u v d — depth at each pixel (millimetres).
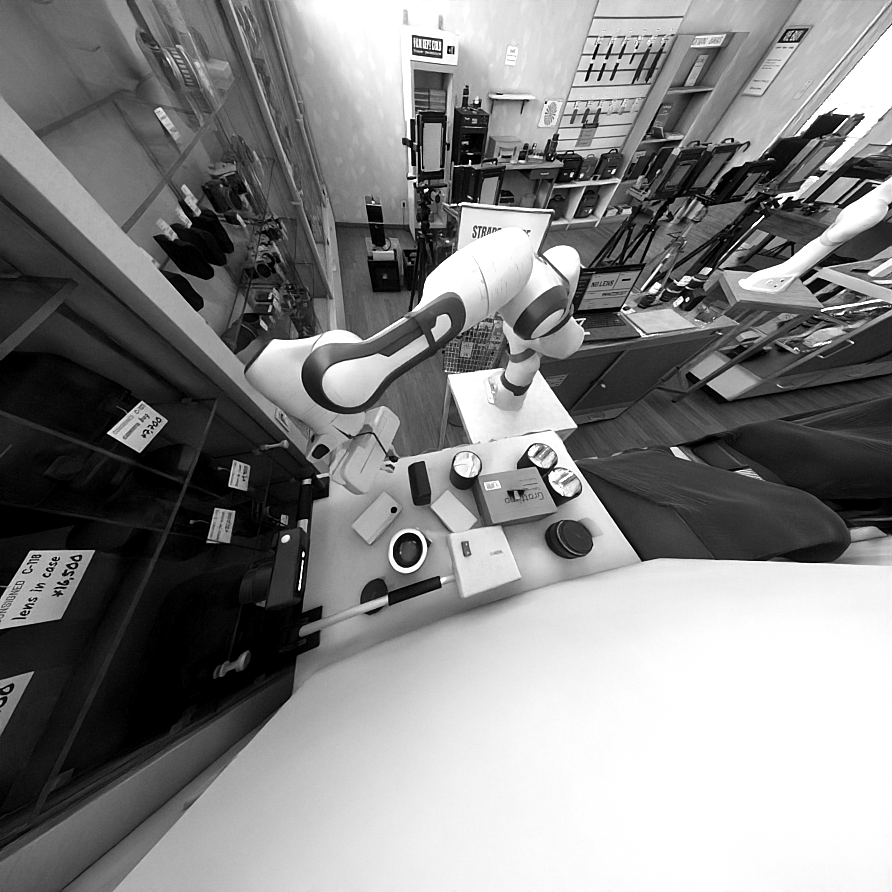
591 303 1488
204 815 229
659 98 4066
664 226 5041
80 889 278
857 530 805
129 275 423
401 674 335
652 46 3852
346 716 284
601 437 2182
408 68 3118
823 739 152
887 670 195
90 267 407
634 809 133
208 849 195
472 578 484
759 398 2554
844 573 373
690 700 186
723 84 4391
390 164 3914
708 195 2613
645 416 2352
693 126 4650
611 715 185
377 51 3281
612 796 139
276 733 311
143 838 315
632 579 493
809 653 219
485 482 614
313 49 3192
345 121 3564
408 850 143
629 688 206
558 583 579
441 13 3226
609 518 686
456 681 275
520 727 192
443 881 127
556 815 137
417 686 291
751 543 532
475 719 212
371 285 3401
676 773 144
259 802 216
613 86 3998
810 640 235
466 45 3403
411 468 595
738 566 469
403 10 3158
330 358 296
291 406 382
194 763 416
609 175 4490
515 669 265
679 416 2374
